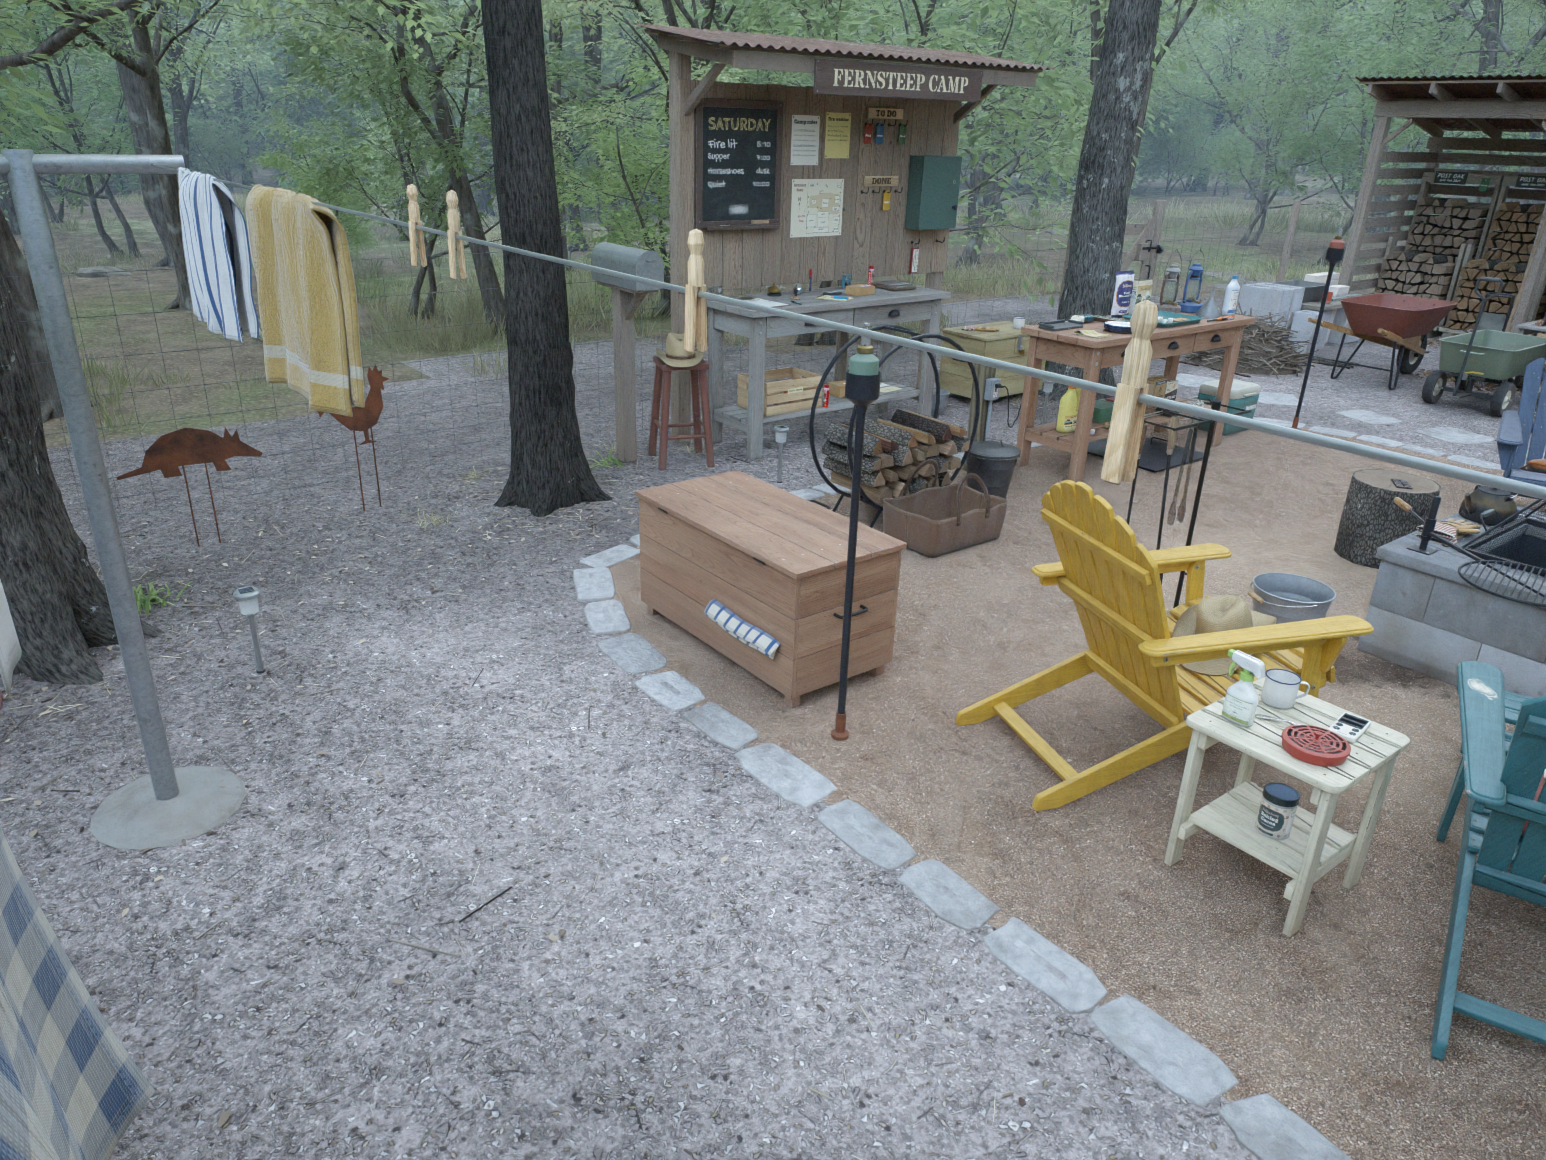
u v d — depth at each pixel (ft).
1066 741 11.432
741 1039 7.606
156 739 9.596
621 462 20.243
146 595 14.265
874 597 12.074
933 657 13.170
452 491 18.498
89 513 8.717
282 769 10.578
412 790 10.305
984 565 15.996
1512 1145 6.957
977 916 8.824
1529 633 12.058
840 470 17.254
